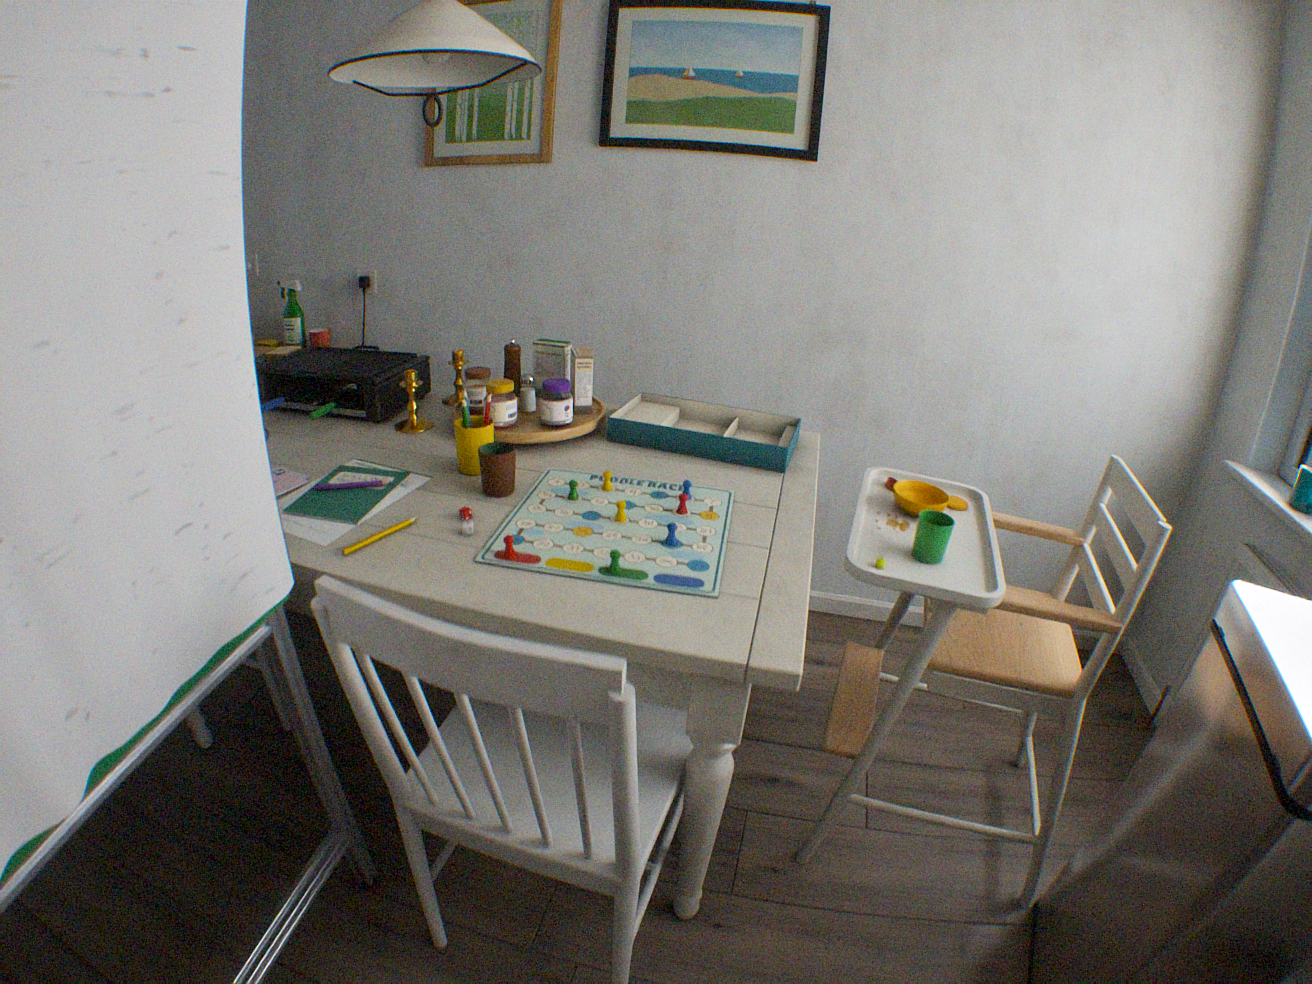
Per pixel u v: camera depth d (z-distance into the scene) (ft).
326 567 3.019
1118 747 5.416
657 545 3.455
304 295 7.103
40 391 1.364
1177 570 5.915
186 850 3.713
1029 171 5.037
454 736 3.424
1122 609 3.155
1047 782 5.078
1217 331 5.127
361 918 3.616
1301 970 2.442
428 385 5.342
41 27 0.986
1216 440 5.410
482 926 3.740
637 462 4.431
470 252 6.498
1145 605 6.494
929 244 5.563
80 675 1.606
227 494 2.287
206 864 3.663
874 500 4.294
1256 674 2.183
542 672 2.059
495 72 3.660
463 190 6.216
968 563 3.622
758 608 3.043
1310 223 3.794
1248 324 4.862
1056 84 4.611
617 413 4.808
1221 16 3.794
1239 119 4.189
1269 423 4.633
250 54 5.838
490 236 6.383
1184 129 4.422
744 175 5.658
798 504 4.037
